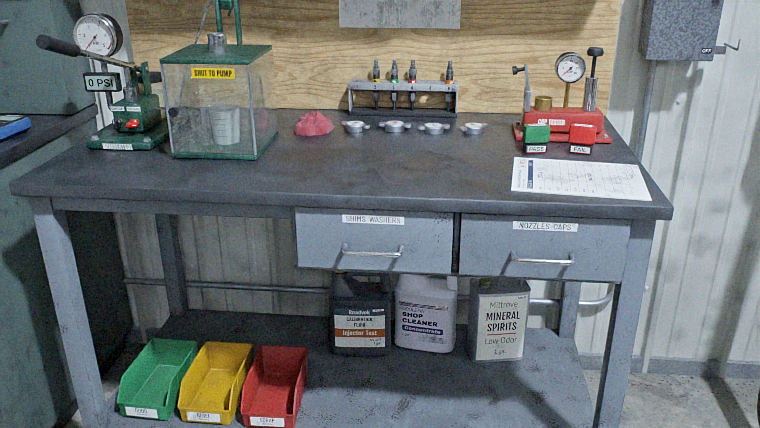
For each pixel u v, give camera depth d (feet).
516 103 6.385
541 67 6.225
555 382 6.455
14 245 5.710
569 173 4.886
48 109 6.444
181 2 6.338
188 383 6.092
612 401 5.102
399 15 6.173
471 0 6.053
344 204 4.571
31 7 6.056
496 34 6.149
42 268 6.127
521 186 4.652
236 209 4.804
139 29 6.486
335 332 6.743
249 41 6.420
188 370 6.118
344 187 4.678
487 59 6.249
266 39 6.395
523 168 4.989
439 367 6.686
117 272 7.553
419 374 6.584
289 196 4.591
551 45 6.135
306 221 4.698
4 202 5.557
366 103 6.543
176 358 6.652
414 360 6.795
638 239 4.549
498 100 6.392
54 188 4.764
